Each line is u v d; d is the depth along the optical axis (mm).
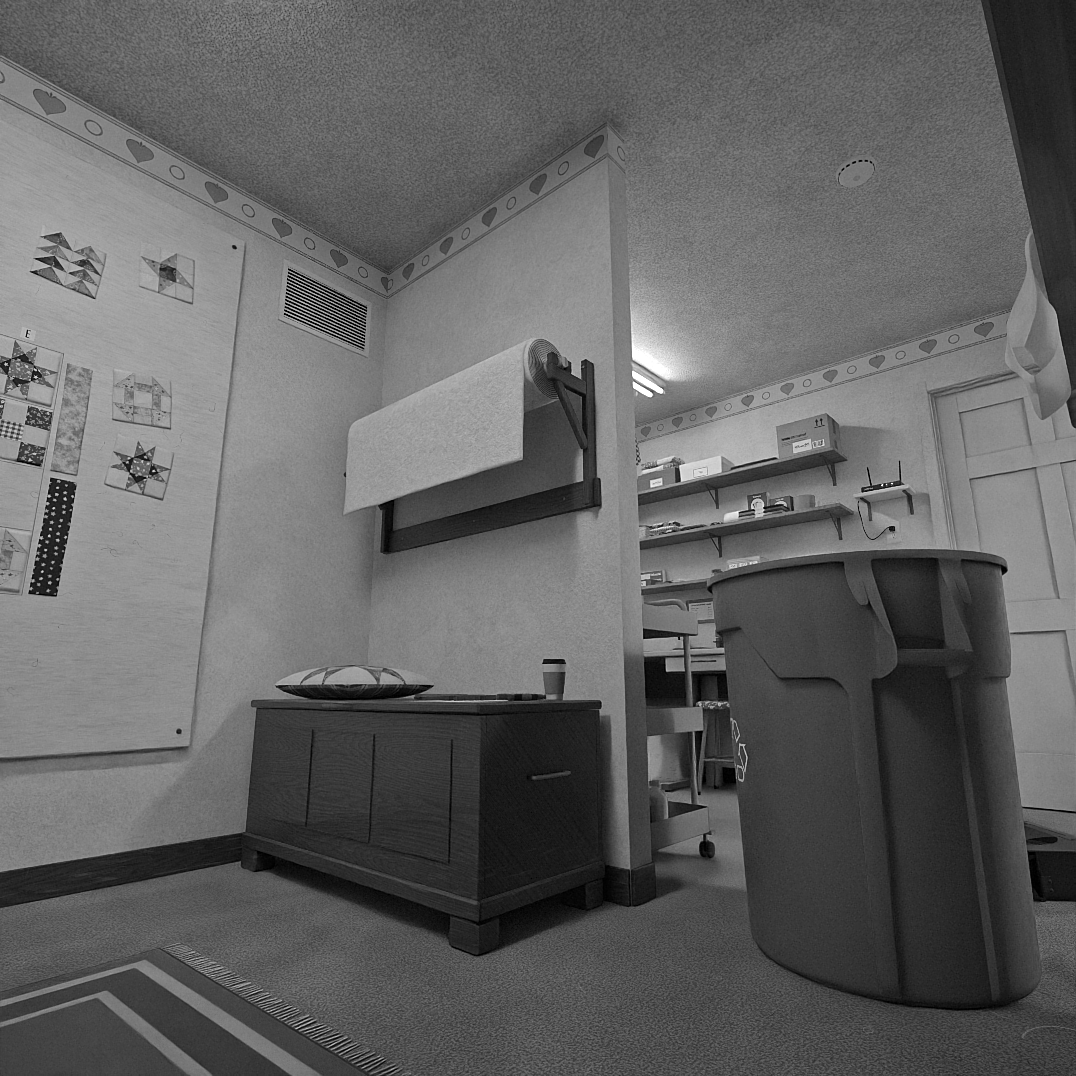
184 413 2147
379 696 2087
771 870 1300
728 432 4162
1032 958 1163
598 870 1644
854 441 3635
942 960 1113
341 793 1725
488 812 1414
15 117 1938
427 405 2134
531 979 1227
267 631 2274
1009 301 3190
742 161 2336
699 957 1324
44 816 1744
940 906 1129
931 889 1135
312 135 2219
